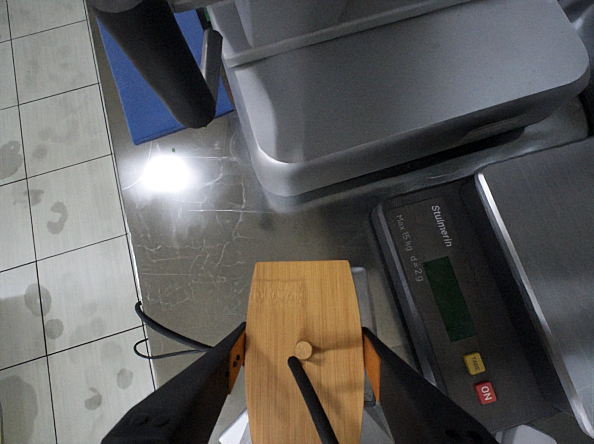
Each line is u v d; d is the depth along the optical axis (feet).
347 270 0.550
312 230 1.215
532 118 1.146
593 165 0.911
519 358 0.963
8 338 3.846
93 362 3.765
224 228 1.223
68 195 4.254
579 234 0.866
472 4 1.094
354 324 0.525
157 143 1.312
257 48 1.008
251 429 0.486
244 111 1.028
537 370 0.919
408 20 1.084
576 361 0.793
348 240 1.204
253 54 1.022
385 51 1.057
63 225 4.160
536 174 0.908
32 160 4.381
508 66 1.035
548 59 1.038
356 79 1.035
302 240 1.207
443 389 0.947
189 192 1.260
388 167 1.268
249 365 0.512
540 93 1.016
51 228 4.154
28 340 3.836
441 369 0.956
